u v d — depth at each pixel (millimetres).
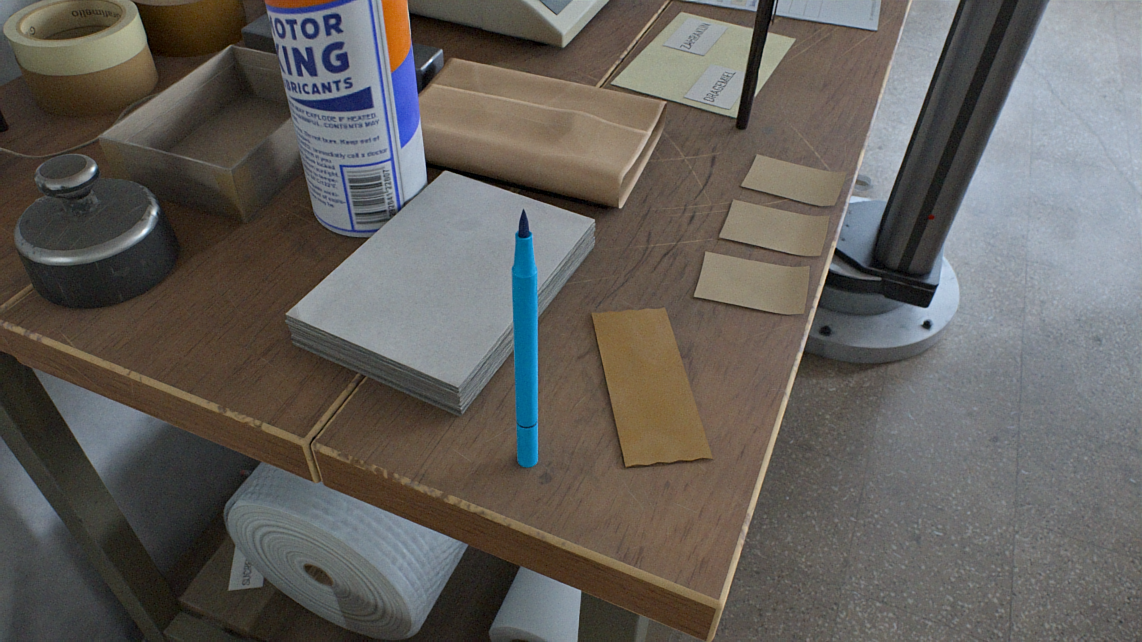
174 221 586
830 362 1675
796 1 874
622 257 570
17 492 882
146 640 1149
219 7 749
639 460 447
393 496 450
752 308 537
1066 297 1835
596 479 439
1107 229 2016
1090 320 1783
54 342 500
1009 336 1742
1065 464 1508
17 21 669
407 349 470
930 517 1420
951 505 1439
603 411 472
